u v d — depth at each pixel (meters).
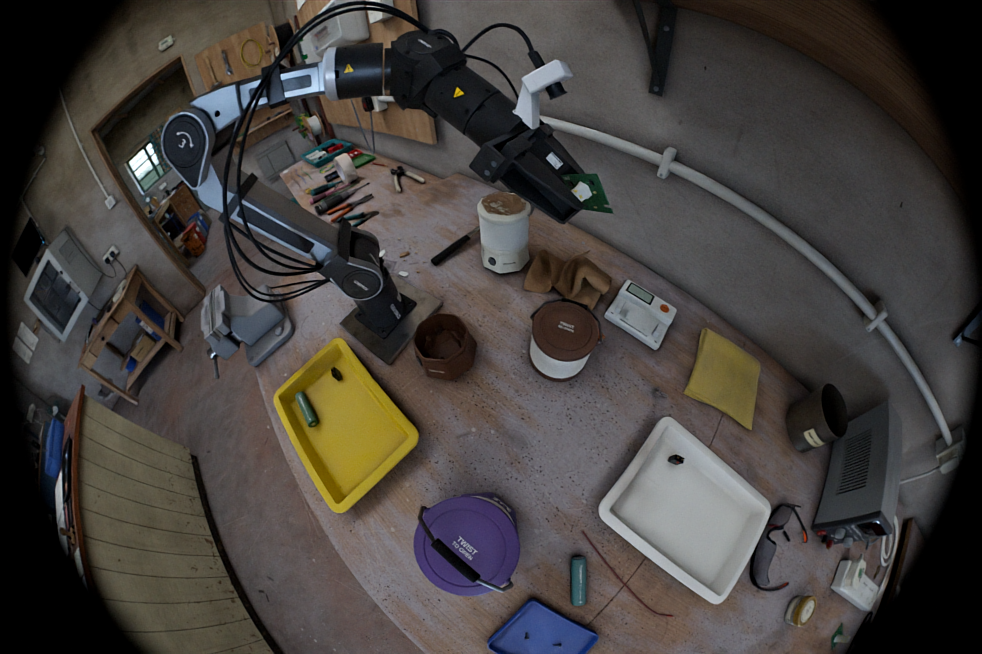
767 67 0.150
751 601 0.142
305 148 1.946
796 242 0.239
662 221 0.443
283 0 0.699
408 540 0.271
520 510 0.294
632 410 0.361
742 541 0.204
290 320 0.480
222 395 1.231
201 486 0.841
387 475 0.323
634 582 0.217
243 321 0.400
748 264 0.348
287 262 1.946
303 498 0.937
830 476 0.199
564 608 0.209
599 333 0.358
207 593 0.348
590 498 0.295
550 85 0.182
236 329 0.393
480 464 0.332
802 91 0.131
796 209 0.233
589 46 0.314
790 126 0.177
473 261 0.556
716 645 0.115
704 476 0.284
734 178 0.293
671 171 0.348
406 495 0.307
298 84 0.161
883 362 0.153
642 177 0.420
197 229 2.313
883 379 0.154
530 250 0.568
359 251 0.352
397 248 0.597
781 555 0.169
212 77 0.877
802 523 0.183
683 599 0.184
